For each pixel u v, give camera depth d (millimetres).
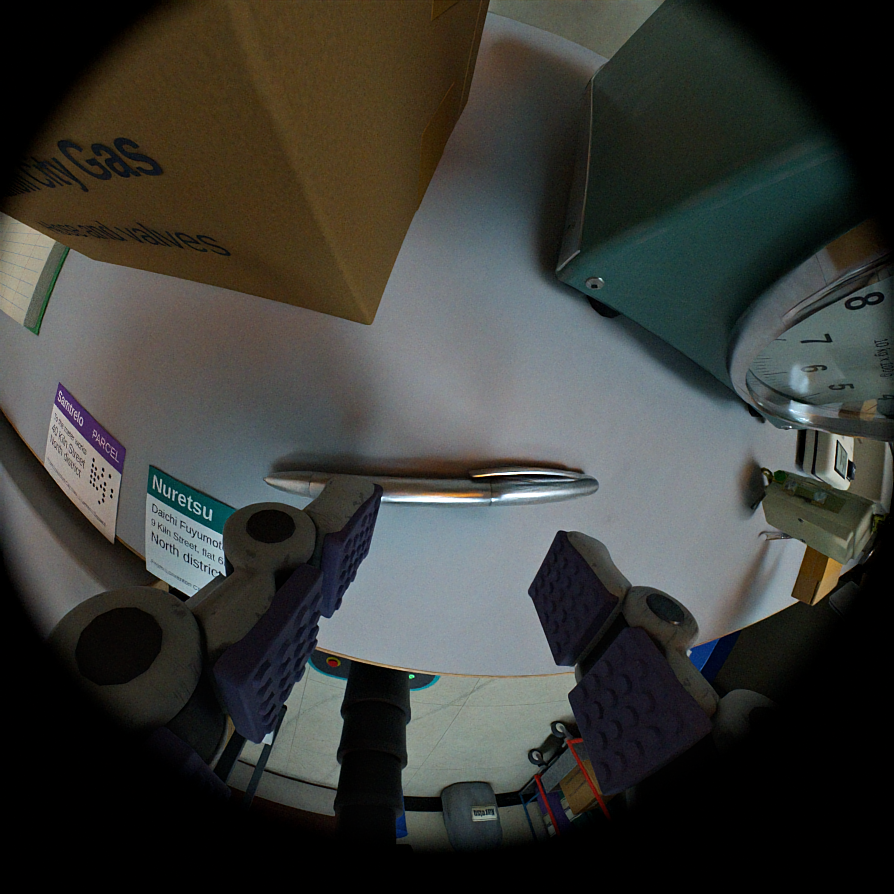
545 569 52
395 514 92
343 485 51
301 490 79
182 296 91
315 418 93
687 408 111
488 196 111
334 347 96
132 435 81
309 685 689
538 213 113
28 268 65
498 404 100
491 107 121
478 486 86
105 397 80
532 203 113
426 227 105
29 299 64
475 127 117
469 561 92
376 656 83
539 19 148
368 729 249
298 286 71
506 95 125
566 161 121
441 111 74
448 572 91
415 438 96
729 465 113
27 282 64
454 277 104
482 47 134
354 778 158
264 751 398
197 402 88
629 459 104
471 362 101
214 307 92
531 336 105
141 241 52
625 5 97
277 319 95
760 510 114
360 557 50
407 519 92
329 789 531
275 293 84
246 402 90
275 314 95
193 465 85
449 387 99
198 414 87
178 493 81
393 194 66
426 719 713
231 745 197
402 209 81
